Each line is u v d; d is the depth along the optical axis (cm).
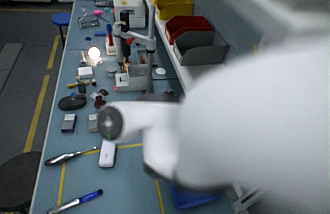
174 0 95.4
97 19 146.3
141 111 36.1
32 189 92.1
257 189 11.9
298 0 18.1
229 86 12.6
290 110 8.5
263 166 9.9
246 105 10.6
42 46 254.6
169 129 36.5
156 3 94.0
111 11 166.8
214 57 67.5
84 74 106.8
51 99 194.4
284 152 8.7
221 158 13.0
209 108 13.8
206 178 19.4
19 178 94.5
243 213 68.5
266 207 71.5
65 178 69.9
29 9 321.3
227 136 11.8
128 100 100.2
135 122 35.4
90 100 97.1
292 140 8.3
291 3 18.6
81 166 73.6
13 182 93.1
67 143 79.5
